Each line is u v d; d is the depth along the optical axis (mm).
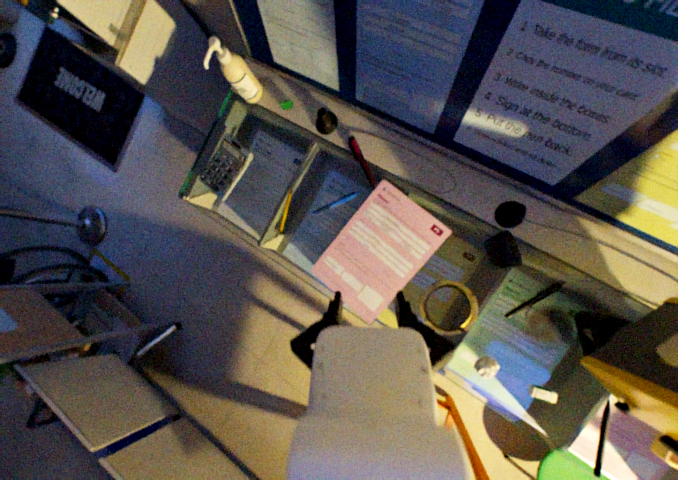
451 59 408
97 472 1946
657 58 288
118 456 920
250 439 1632
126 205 1915
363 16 432
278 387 1590
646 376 330
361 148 613
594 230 498
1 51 2247
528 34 333
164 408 1240
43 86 2153
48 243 2116
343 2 432
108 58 765
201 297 1740
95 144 1996
